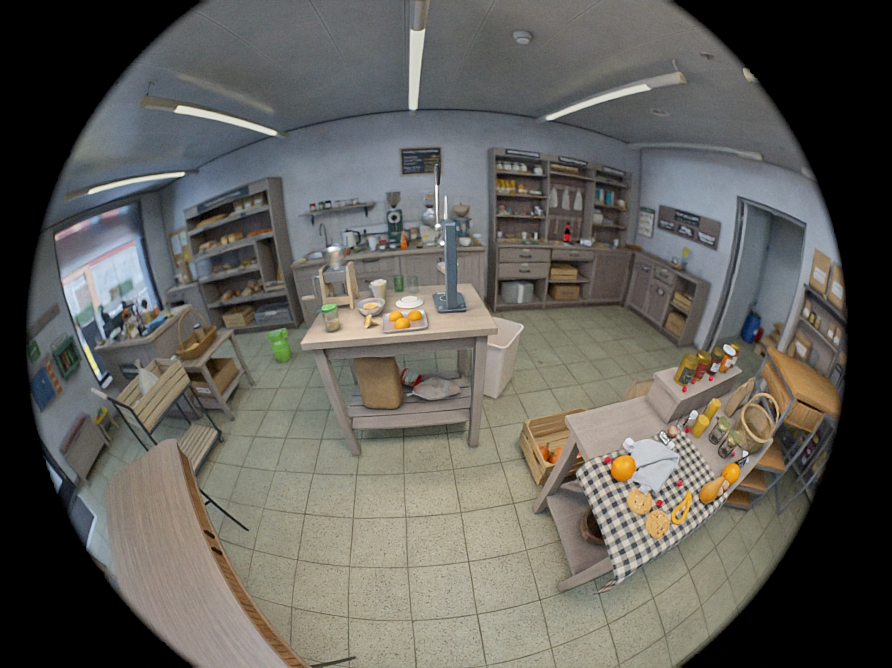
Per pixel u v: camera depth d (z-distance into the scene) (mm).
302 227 2933
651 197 2747
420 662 521
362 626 677
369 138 2493
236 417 1840
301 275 2664
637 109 1361
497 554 1027
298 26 520
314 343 1134
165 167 1511
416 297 1458
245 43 471
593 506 605
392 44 924
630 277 3227
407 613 762
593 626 549
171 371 1155
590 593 723
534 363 2415
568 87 1394
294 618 638
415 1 426
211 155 1996
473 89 1751
